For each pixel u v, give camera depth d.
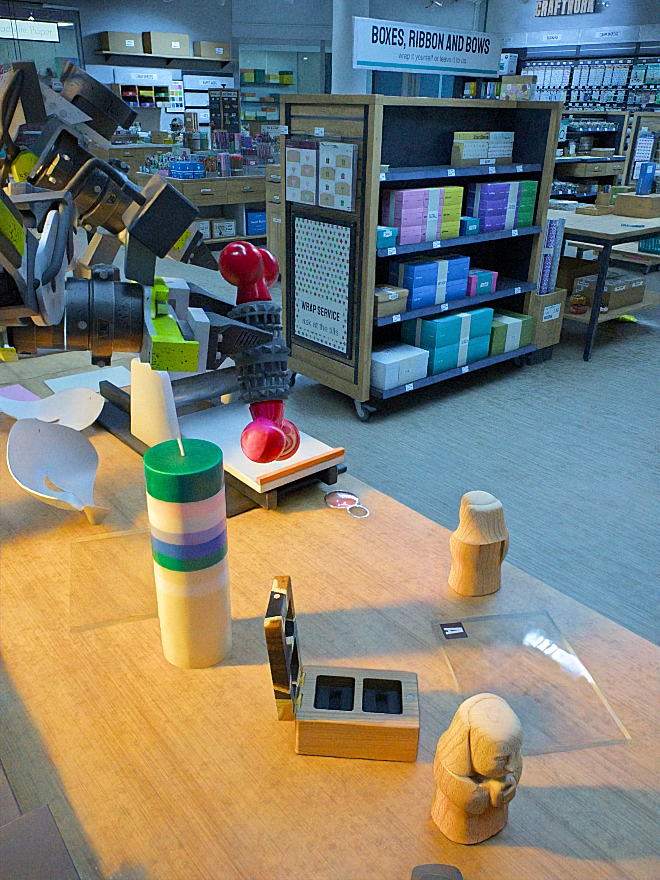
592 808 0.515
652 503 2.716
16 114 0.631
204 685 0.616
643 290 4.552
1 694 0.602
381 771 0.540
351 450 3.080
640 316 5.192
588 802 0.520
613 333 4.781
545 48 10.404
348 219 3.054
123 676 0.624
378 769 0.542
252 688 0.614
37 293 0.452
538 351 4.148
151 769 0.538
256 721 0.582
